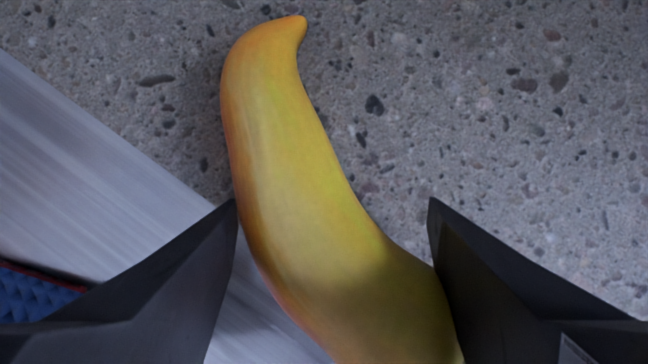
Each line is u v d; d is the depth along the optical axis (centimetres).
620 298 14.0
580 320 7.1
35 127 14.9
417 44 14.7
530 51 14.6
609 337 5.6
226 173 14.6
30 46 15.0
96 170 14.8
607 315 7.2
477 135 14.5
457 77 14.6
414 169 14.5
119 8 15.0
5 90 15.0
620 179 14.3
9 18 15.1
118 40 15.0
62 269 14.6
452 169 14.4
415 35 14.8
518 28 14.7
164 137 14.7
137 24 15.0
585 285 14.1
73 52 15.0
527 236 14.2
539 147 14.4
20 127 14.9
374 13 14.8
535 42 14.7
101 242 14.6
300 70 14.8
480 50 14.7
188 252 9.5
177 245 9.8
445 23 14.8
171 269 8.8
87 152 14.8
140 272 8.8
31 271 14.1
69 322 7.1
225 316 14.4
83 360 6.2
